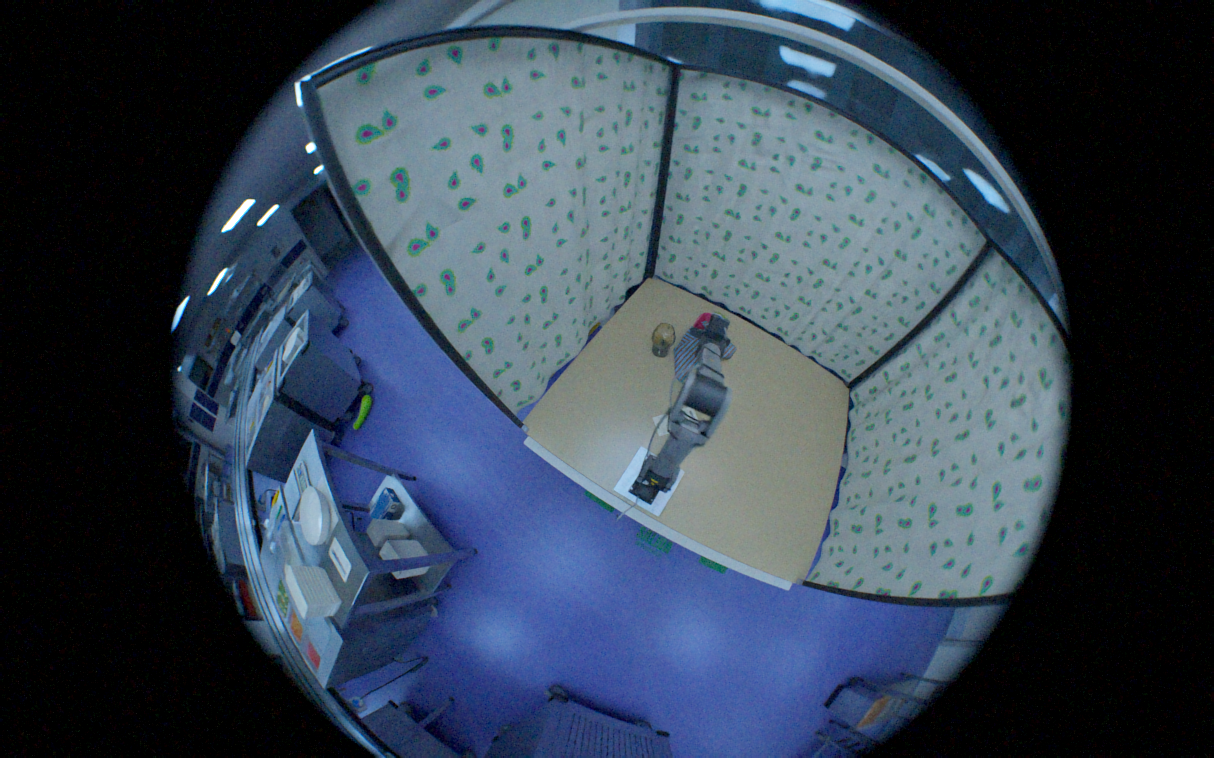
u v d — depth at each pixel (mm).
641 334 982
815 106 266
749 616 962
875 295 574
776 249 733
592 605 1044
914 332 494
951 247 231
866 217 425
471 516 1256
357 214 140
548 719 377
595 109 355
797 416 820
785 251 715
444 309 377
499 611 965
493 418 1588
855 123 229
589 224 629
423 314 307
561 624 966
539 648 860
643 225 870
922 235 304
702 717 527
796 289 789
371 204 163
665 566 1172
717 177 645
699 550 611
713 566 1158
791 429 794
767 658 758
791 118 346
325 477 484
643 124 505
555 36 128
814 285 734
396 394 1636
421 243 273
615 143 464
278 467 626
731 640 883
